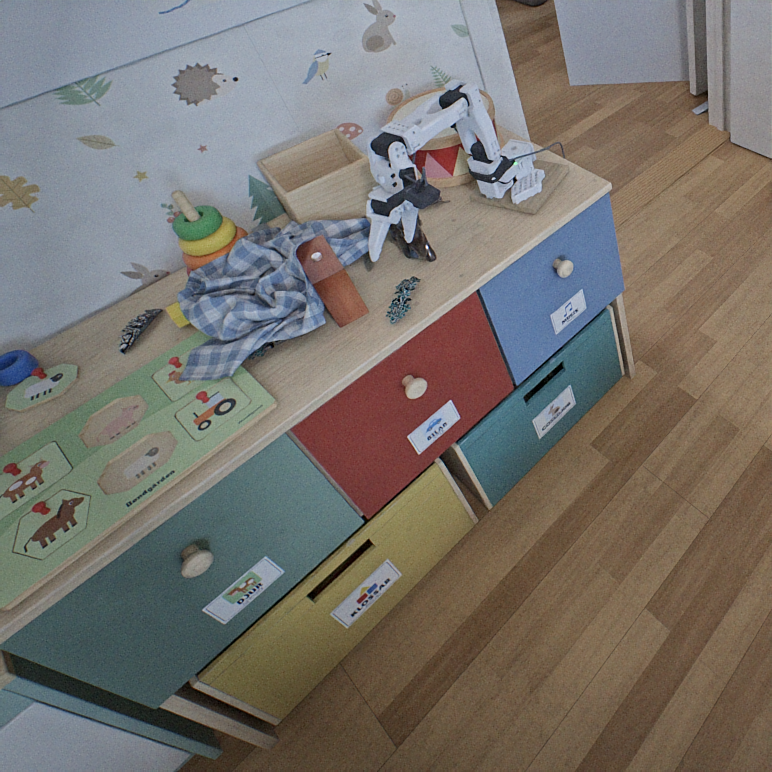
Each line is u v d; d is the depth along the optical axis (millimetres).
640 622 1206
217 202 1083
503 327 1117
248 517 848
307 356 913
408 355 965
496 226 1116
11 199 872
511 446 1311
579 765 1051
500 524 1355
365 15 1162
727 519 1347
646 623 1205
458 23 1321
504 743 1076
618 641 1184
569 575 1274
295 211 1023
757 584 1250
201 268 970
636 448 1477
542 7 3465
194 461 784
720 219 2082
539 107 2662
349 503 1007
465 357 1068
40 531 725
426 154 1162
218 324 915
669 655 1164
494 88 1444
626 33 2640
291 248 938
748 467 1433
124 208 980
